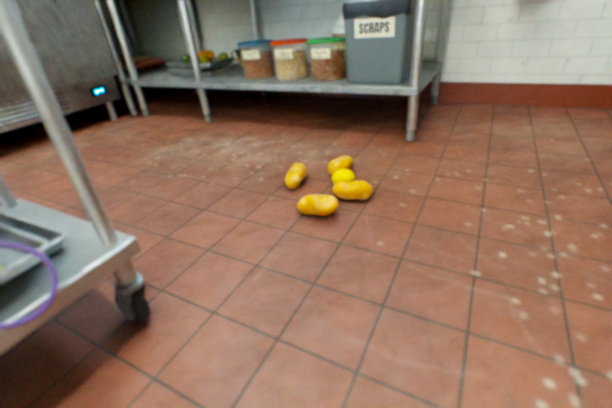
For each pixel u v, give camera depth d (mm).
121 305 630
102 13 1863
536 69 1599
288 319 642
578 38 1478
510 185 1013
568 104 1606
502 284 676
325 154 1338
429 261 751
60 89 1753
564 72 1556
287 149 1419
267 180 1175
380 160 1246
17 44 400
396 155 1275
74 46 1732
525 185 1006
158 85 1903
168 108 2248
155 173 1307
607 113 1492
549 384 499
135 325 659
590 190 954
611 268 690
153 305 701
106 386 552
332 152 1351
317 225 910
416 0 1145
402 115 1705
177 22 2439
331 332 609
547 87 1612
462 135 1400
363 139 1451
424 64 1689
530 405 476
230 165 1318
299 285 718
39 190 1254
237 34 2257
